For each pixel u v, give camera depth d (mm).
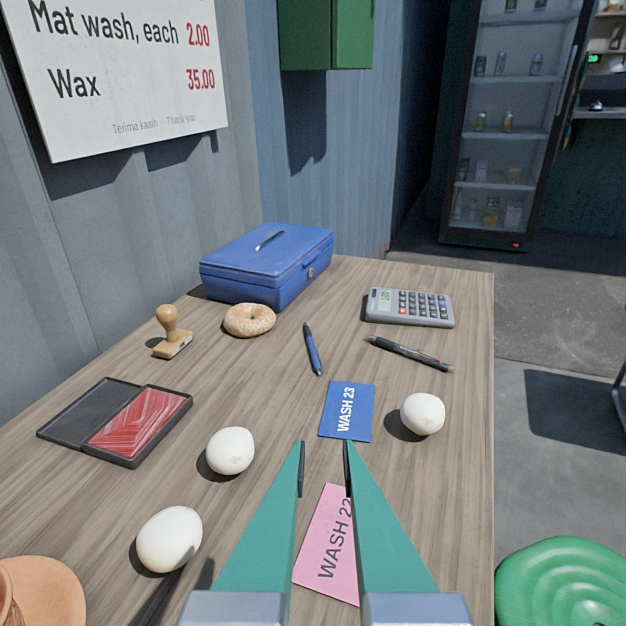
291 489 166
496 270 2722
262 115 1035
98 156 609
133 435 463
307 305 744
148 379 570
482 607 321
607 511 1229
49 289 551
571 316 2200
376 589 118
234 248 768
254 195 1021
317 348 627
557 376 1772
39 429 481
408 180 3421
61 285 560
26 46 461
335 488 412
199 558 357
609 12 4179
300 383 557
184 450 461
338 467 437
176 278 824
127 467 438
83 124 543
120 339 709
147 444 449
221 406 521
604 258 2863
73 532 380
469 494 407
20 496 413
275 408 516
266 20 974
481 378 559
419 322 671
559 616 606
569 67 2281
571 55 2256
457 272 855
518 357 1894
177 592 334
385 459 445
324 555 355
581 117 2663
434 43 3532
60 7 490
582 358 1879
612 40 4363
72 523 387
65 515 395
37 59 475
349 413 503
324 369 582
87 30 526
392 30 2143
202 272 738
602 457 1399
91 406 521
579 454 1412
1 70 452
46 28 478
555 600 622
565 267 2744
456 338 644
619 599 622
